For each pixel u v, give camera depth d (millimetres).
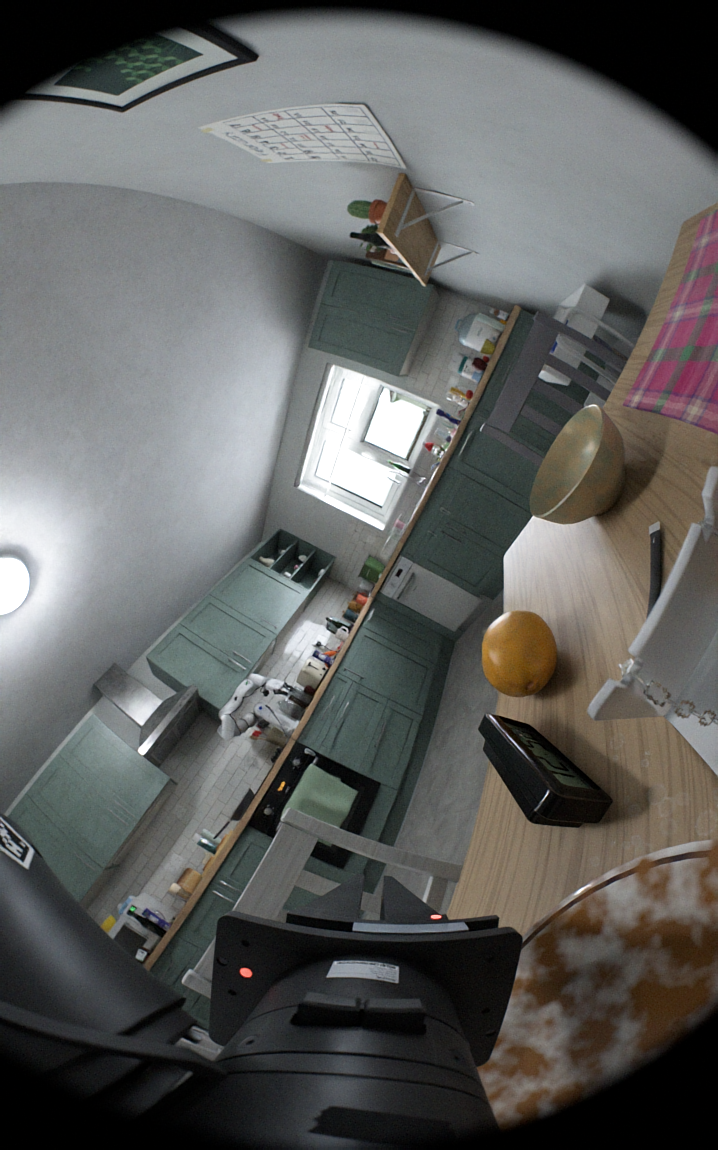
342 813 1497
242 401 2069
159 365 1259
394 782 1787
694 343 119
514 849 159
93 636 1798
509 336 1272
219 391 1792
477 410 1621
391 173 367
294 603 2933
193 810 1797
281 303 1699
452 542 2227
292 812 493
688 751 82
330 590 3616
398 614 2806
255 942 61
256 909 338
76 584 1489
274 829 1419
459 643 2720
